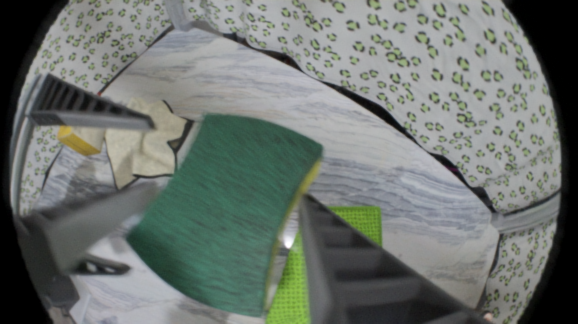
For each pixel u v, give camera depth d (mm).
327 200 314
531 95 121
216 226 75
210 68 387
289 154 92
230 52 405
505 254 268
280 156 92
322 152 96
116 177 300
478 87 192
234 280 65
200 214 78
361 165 336
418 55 244
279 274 275
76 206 53
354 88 376
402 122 363
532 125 146
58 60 195
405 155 348
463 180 481
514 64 114
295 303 237
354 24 255
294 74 391
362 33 264
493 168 265
